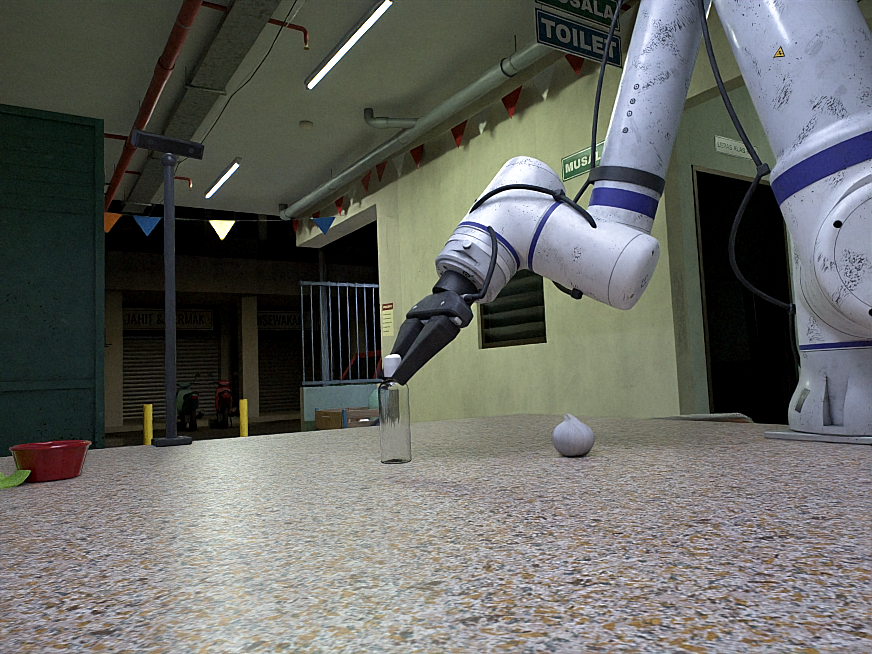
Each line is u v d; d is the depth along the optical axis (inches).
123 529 19.04
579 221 32.25
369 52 159.91
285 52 158.20
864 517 16.75
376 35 152.13
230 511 21.07
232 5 129.56
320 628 10.78
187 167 238.20
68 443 32.48
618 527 16.78
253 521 19.39
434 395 208.50
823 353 33.12
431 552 15.15
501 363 179.34
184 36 133.25
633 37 37.78
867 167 26.10
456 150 198.86
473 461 30.73
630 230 31.88
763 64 29.11
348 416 277.49
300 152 227.56
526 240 33.04
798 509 17.96
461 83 179.02
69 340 105.92
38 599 12.91
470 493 22.47
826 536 15.10
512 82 176.17
